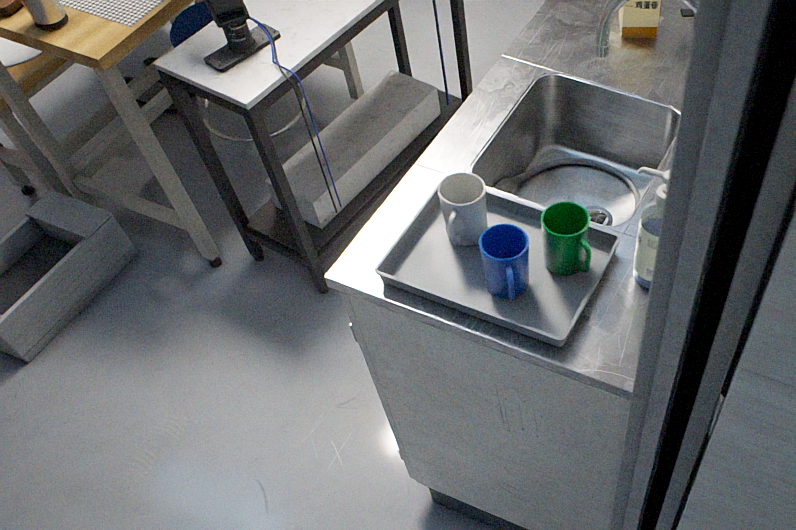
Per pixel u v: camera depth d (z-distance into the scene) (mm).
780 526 1012
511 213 1332
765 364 751
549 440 1402
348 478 2020
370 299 1250
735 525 1065
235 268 2378
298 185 2212
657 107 1504
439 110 2522
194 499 1979
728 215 690
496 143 1458
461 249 1288
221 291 2330
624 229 1323
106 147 2379
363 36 2992
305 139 2684
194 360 2199
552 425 1348
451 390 1401
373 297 1241
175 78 1810
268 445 2064
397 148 2412
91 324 2256
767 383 774
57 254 2269
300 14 1915
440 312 1222
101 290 2322
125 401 2125
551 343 1187
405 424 1627
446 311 1223
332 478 2019
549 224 1236
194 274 2362
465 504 1902
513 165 1575
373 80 2857
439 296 1200
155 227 2457
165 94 2512
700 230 700
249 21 1896
